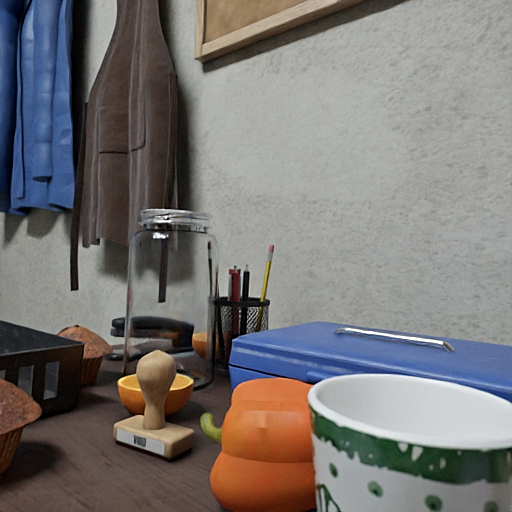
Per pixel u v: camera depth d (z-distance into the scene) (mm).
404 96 588
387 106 602
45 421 408
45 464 327
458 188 536
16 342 536
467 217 528
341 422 170
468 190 529
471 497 153
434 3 570
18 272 1339
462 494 152
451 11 556
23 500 283
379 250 596
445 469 152
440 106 556
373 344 397
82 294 1090
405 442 155
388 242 589
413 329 561
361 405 233
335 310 634
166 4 939
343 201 636
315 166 671
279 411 264
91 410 441
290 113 708
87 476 311
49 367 483
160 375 350
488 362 340
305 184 681
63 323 1142
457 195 537
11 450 317
